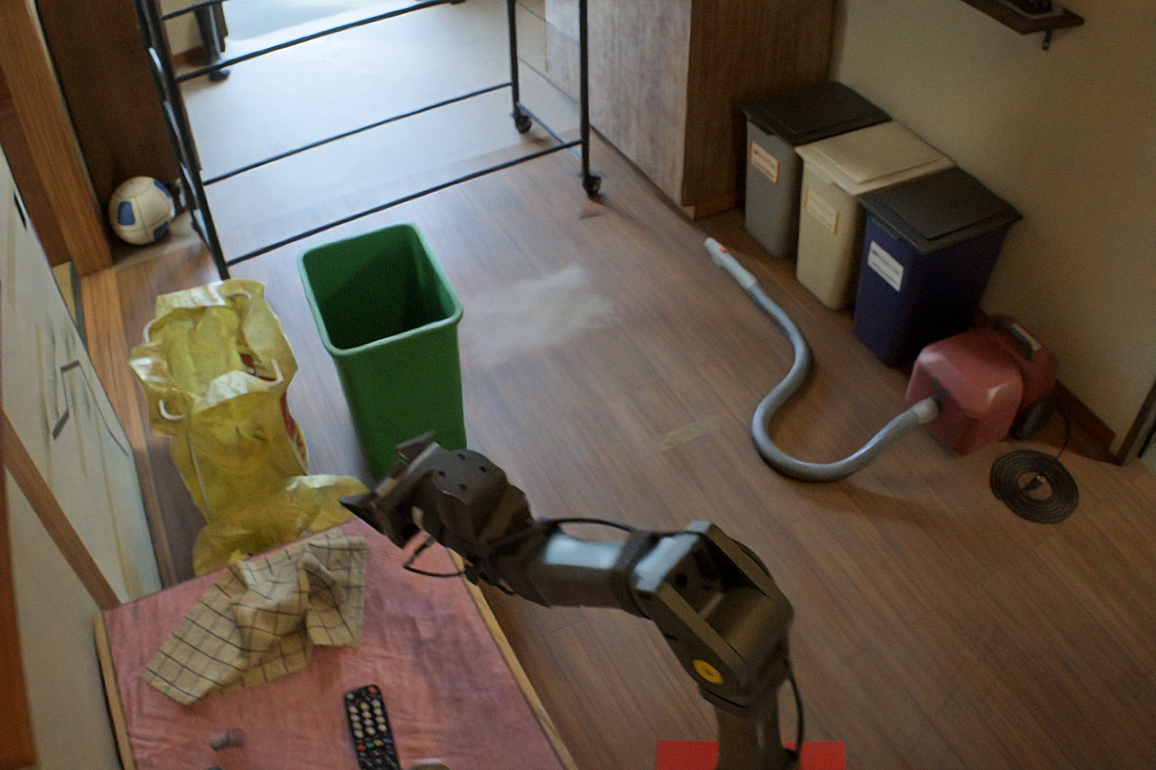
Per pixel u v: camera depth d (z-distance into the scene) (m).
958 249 2.302
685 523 2.214
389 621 1.171
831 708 1.864
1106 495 2.225
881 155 2.515
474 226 3.047
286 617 1.138
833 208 2.516
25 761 0.412
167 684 1.095
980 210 2.335
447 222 3.067
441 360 2.040
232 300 2.125
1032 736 1.782
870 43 2.674
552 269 2.883
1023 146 2.278
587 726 1.855
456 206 3.130
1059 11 1.933
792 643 1.979
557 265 2.897
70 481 1.519
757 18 2.640
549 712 1.879
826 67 2.885
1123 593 2.015
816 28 2.762
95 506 1.657
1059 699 1.837
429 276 2.173
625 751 1.814
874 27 2.631
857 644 1.969
